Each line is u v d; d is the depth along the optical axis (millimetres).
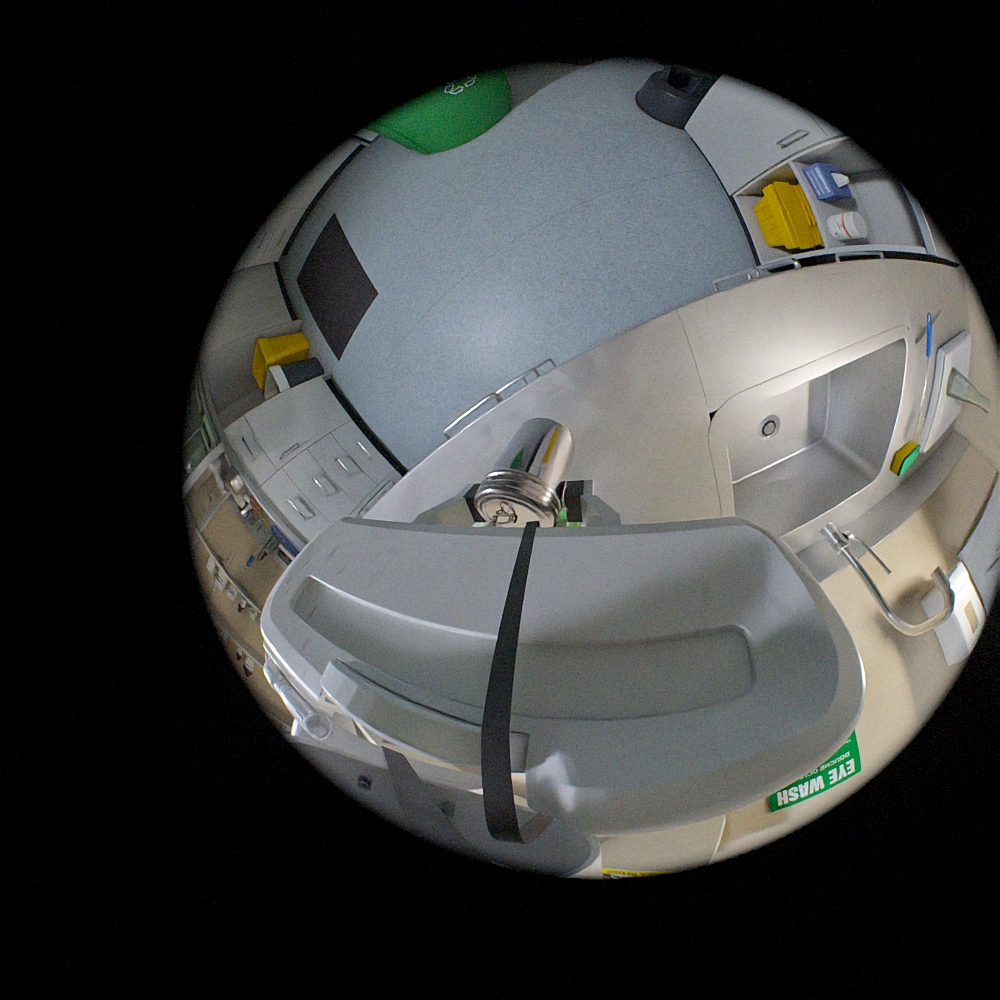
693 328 178
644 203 572
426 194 418
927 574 162
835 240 271
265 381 433
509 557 58
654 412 228
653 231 651
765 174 251
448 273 698
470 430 232
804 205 298
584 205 580
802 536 400
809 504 392
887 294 108
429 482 274
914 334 123
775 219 399
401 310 752
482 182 451
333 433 817
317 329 652
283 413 507
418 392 1017
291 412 558
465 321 842
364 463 984
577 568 55
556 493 99
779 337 176
